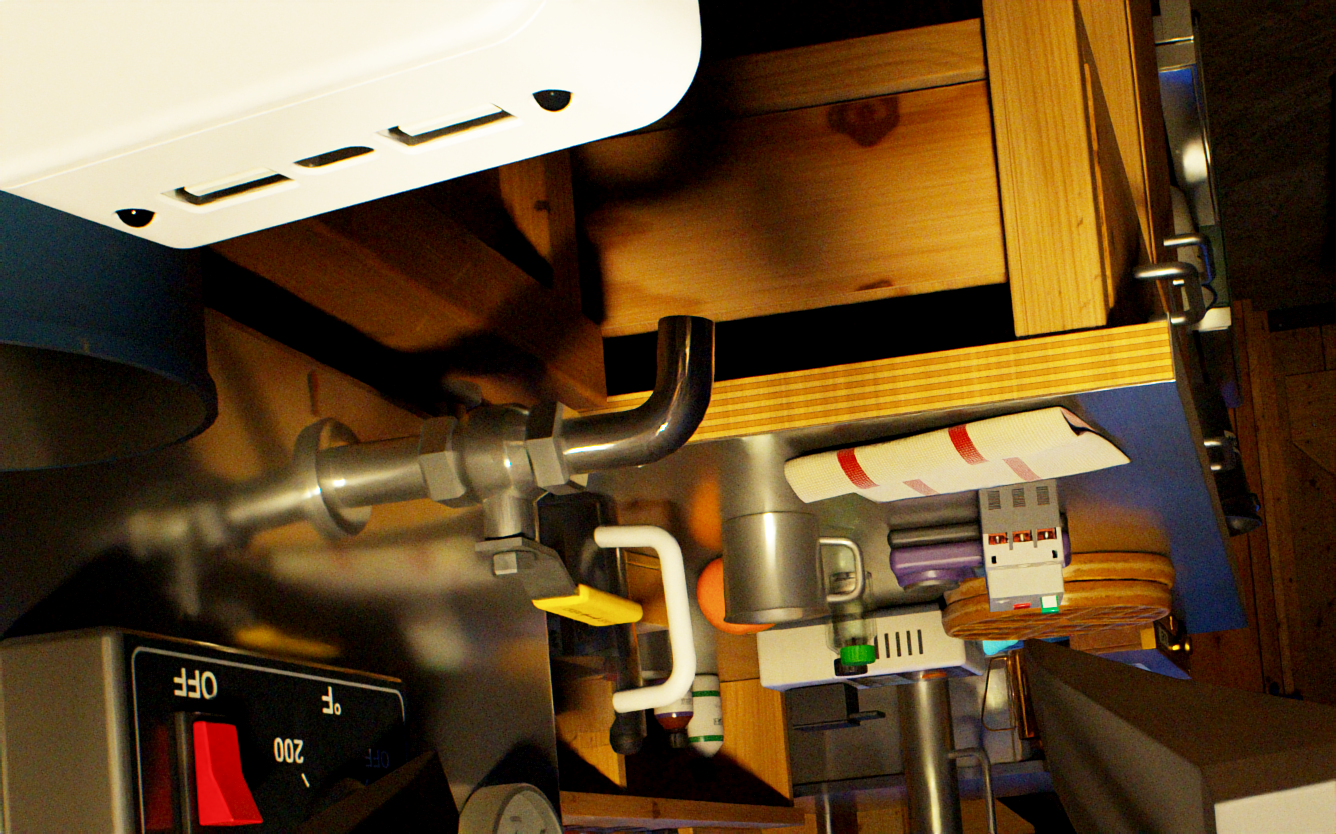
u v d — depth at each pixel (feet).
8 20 0.619
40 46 0.614
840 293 3.348
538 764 2.649
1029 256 3.159
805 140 3.375
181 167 0.628
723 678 6.562
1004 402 3.111
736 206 3.385
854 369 3.154
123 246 1.151
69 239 1.118
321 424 2.121
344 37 0.571
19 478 1.611
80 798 1.525
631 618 2.403
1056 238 3.154
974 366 3.126
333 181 0.654
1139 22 5.537
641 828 5.618
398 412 2.338
